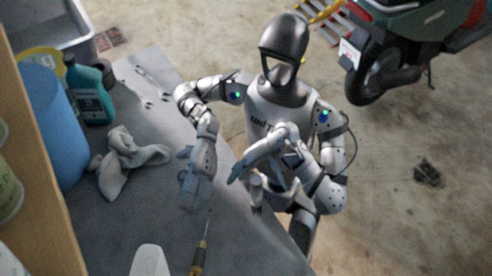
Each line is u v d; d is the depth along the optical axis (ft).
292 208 4.514
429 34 7.341
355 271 6.473
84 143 4.107
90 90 4.144
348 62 7.282
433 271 6.443
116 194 3.921
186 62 9.691
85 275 1.288
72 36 6.684
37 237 1.363
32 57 4.332
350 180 7.514
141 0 11.319
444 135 8.092
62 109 3.637
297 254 3.517
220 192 3.923
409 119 8.376
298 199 4.464
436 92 8.817
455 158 7.747
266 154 3.355
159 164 4.145
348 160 7.793
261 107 3.555
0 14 6.563
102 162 3.942
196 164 3.360
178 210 3.817
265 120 3.576
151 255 2.703
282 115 3.486
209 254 3.541
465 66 9.280
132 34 10.400
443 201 7.195
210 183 3.520
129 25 10.635
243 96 3.689
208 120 3.512
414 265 6.509
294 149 3.165
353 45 7.086
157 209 3.832
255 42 10.075
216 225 3.709
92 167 4.032
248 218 3.742
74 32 6.748
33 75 3.700
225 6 11.045
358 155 7.858
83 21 5.902
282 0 11.132
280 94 3.469
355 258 6.603
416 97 8.747
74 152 3.888
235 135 8.262
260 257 3.510
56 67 4.227
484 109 8.474
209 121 3.503
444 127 8.217
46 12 6.906
